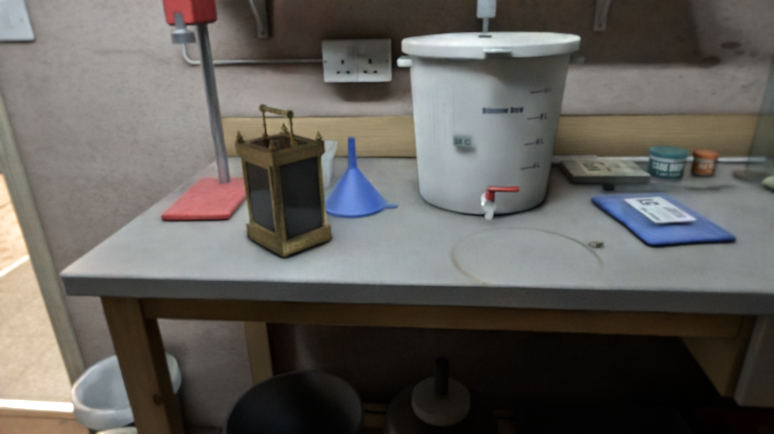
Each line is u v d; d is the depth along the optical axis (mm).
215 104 971
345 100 1196
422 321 750
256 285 703
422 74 836
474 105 797
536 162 856
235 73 1196
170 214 886
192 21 835
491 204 823
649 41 1089
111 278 720
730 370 734
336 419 1213
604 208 874
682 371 1392
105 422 1286
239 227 859
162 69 1208
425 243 784
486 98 788
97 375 1448
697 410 1053
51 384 1835
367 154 1220
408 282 681
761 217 841
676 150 1017
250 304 766
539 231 814
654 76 1114
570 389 1449
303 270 715
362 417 1068
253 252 771
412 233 819
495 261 725
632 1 1063
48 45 1211
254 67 1186
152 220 897
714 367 772
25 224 1391
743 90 1108
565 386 1447
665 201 863
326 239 791
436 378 1017
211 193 976
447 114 824
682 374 1396
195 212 888
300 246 760
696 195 940
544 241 780
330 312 758
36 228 1390
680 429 1035
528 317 731
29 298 2387
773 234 782
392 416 1058
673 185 992
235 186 1010
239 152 752
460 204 880
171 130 1264
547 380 1445
